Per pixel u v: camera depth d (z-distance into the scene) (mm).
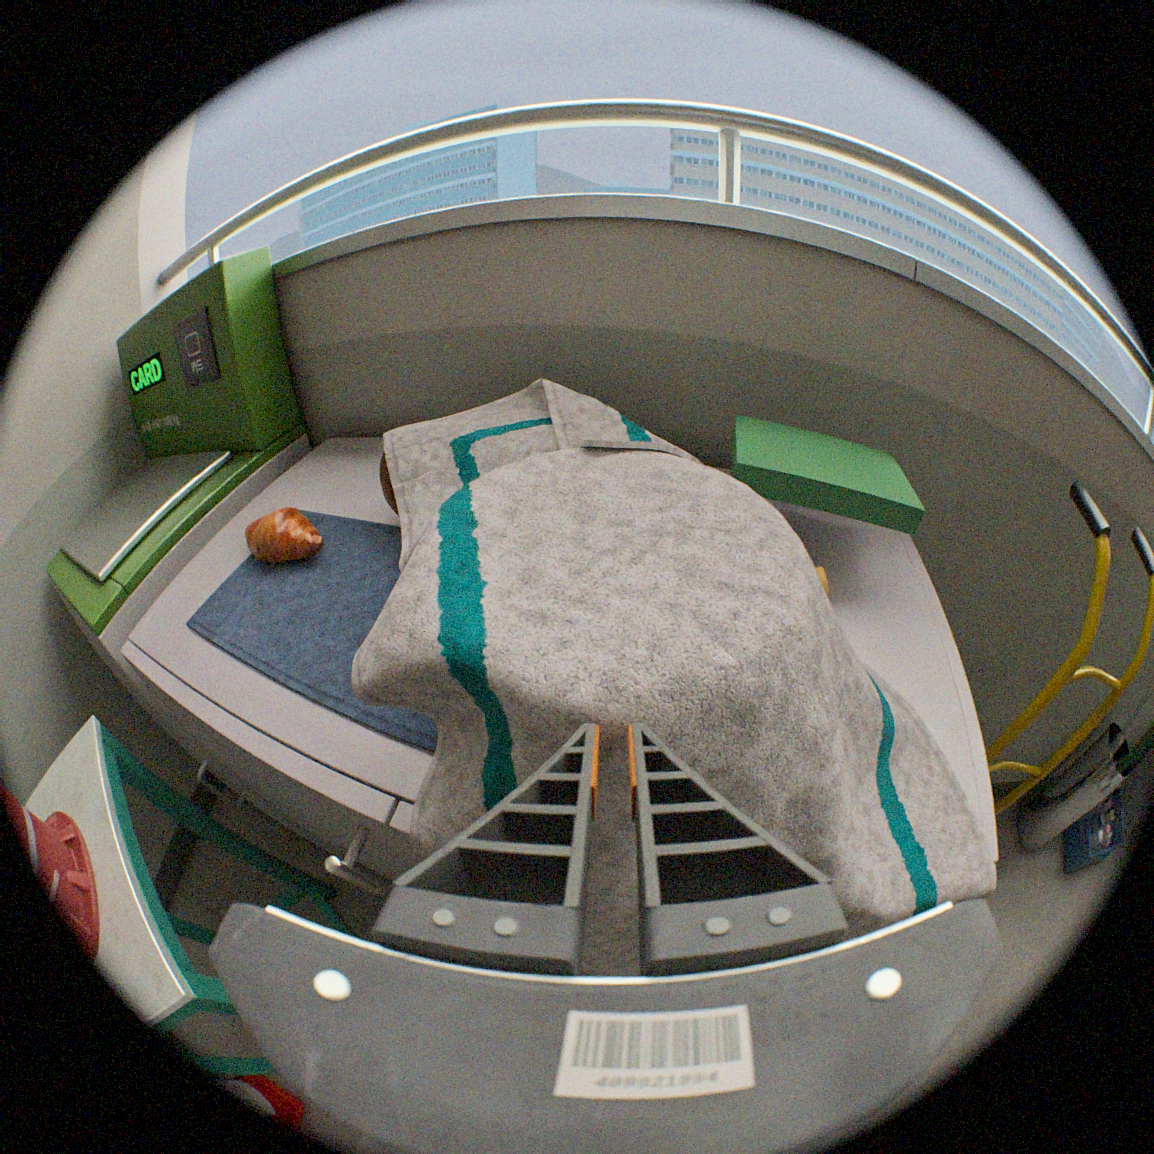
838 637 203
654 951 55
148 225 321
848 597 345
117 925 123
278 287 444
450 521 219
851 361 379
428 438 380
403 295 444
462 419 406
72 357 310
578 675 154
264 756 238
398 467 368
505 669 156
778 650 163
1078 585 401
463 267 411
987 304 250
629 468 262
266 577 361
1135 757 298
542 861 82
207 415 495
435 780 210
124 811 247
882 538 409
